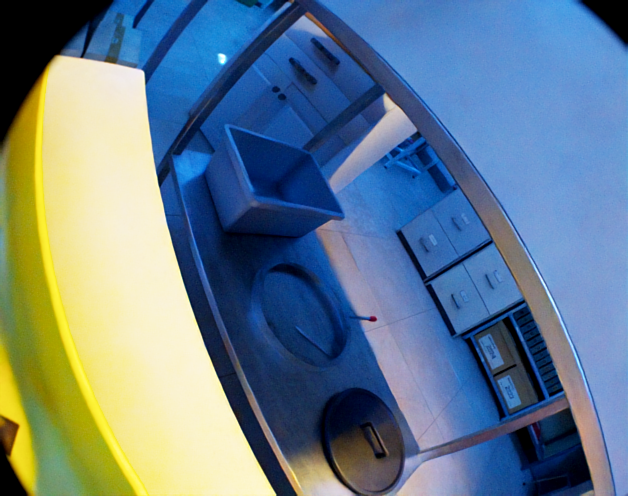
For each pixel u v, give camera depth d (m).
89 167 0.124
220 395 0.133
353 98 1.152
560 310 0.363
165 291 0.136
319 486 0.691
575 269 0.349
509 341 2.526
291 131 1.290
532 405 2.426
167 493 0.092
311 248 1.166
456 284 2.487
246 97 1.301
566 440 2.537
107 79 0.151
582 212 0.336
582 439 0.342
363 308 1.771
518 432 2.818
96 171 0.127
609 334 0.325
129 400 0.100
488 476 1.924
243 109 1.328
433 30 0.405
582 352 0.347
